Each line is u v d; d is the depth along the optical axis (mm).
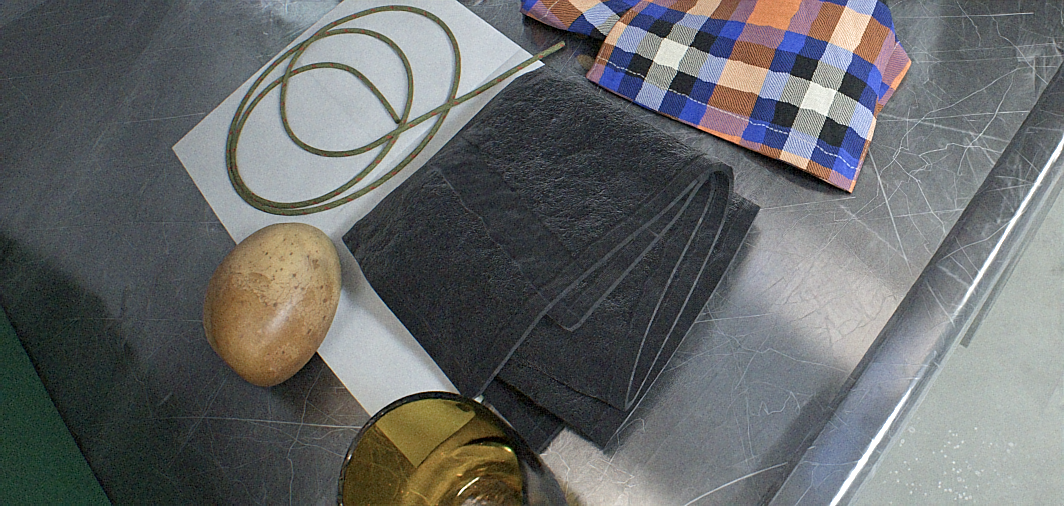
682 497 327
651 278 361
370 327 350
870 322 387
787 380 365
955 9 523
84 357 309
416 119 417
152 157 387
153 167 383
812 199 425
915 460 1173
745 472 337
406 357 344
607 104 399
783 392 361
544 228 360
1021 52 506
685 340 371
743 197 408
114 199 366
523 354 336
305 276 309
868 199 429
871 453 331
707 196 388
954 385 1252
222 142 399
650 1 484
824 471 324
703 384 359
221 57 439
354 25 464
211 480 289
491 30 472
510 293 340
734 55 455
